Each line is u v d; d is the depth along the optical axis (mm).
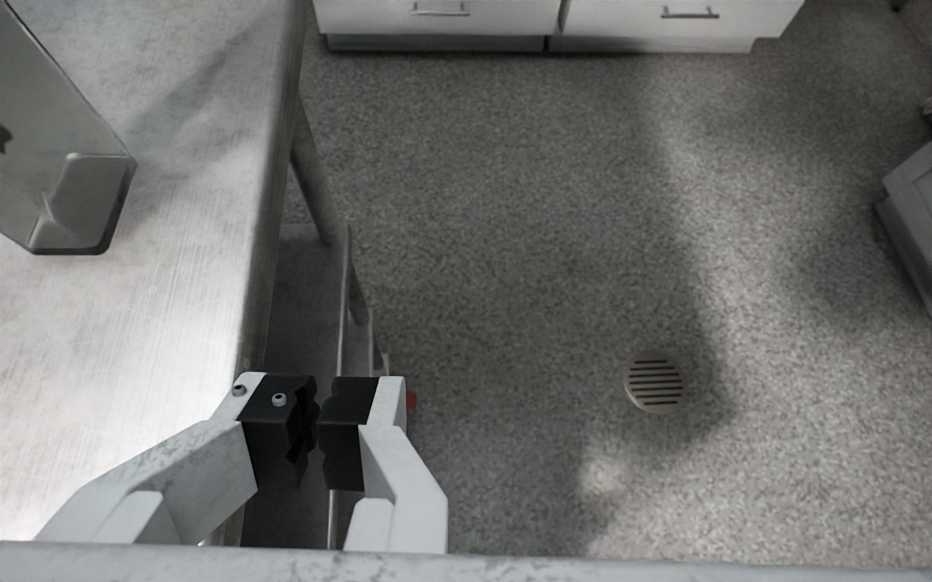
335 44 1502
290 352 449
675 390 1081
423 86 1463
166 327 191
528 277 1191
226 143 234
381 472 77
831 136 1457
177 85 249
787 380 1107
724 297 1194
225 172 226
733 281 1216
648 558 932
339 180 1292
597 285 1191
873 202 1352
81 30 263
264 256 215
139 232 210
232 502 90
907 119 1506
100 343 187
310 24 1560
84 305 194
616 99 1480
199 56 259
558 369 1091
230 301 198
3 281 196
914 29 1704
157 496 71
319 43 1523
